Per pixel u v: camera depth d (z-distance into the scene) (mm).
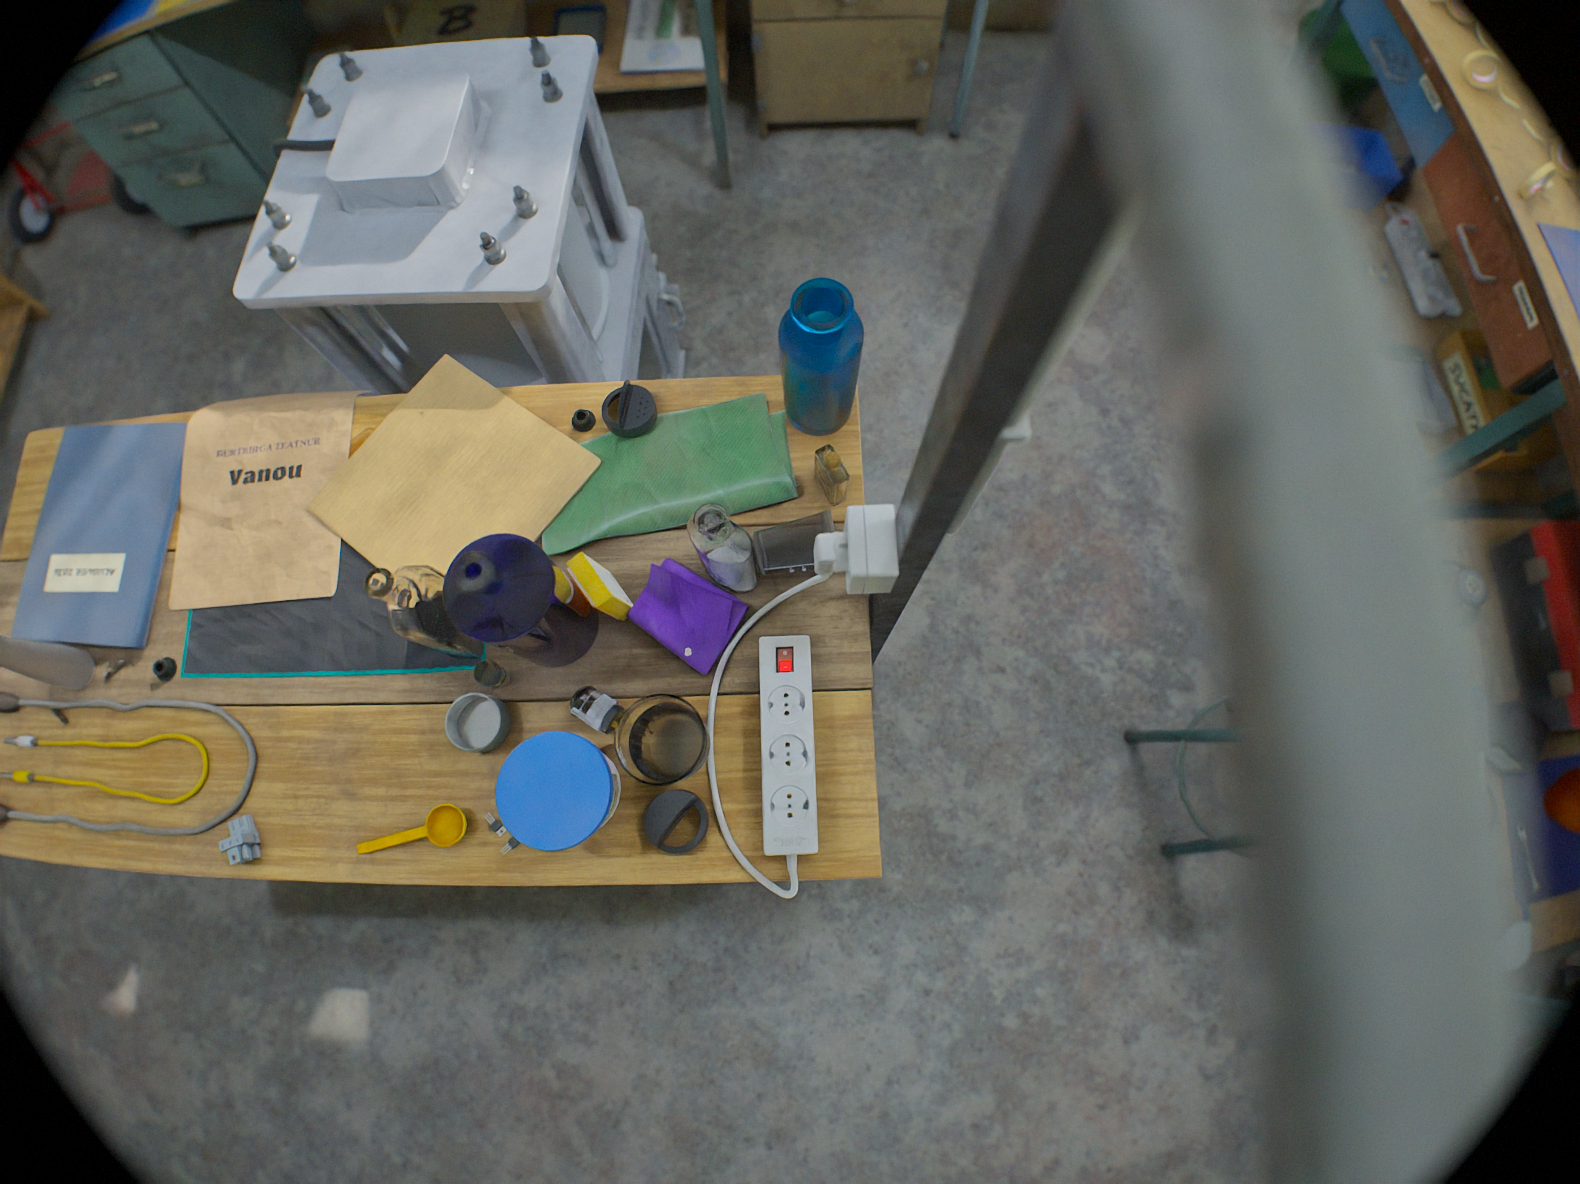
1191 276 100
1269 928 84
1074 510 1702
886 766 1564
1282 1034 80
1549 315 914
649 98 2045
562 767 747
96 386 1853
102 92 1408
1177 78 104
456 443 934
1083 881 1497
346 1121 1391
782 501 903
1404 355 88
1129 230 278
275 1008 1450
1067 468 1729
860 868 800
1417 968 69
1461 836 71
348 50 1865
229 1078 1409
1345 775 78
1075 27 203
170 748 844
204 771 830
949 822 1533
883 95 1844
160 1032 1431
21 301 1823
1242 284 94
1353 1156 69
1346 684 79
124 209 1895
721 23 1881
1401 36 1129
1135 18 110
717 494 898
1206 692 1590
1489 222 1029
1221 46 101
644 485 915
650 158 1986
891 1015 1439
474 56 1005
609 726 816
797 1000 1450
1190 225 100
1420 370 1541
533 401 951
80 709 857
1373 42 1172
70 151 2116
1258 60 99
